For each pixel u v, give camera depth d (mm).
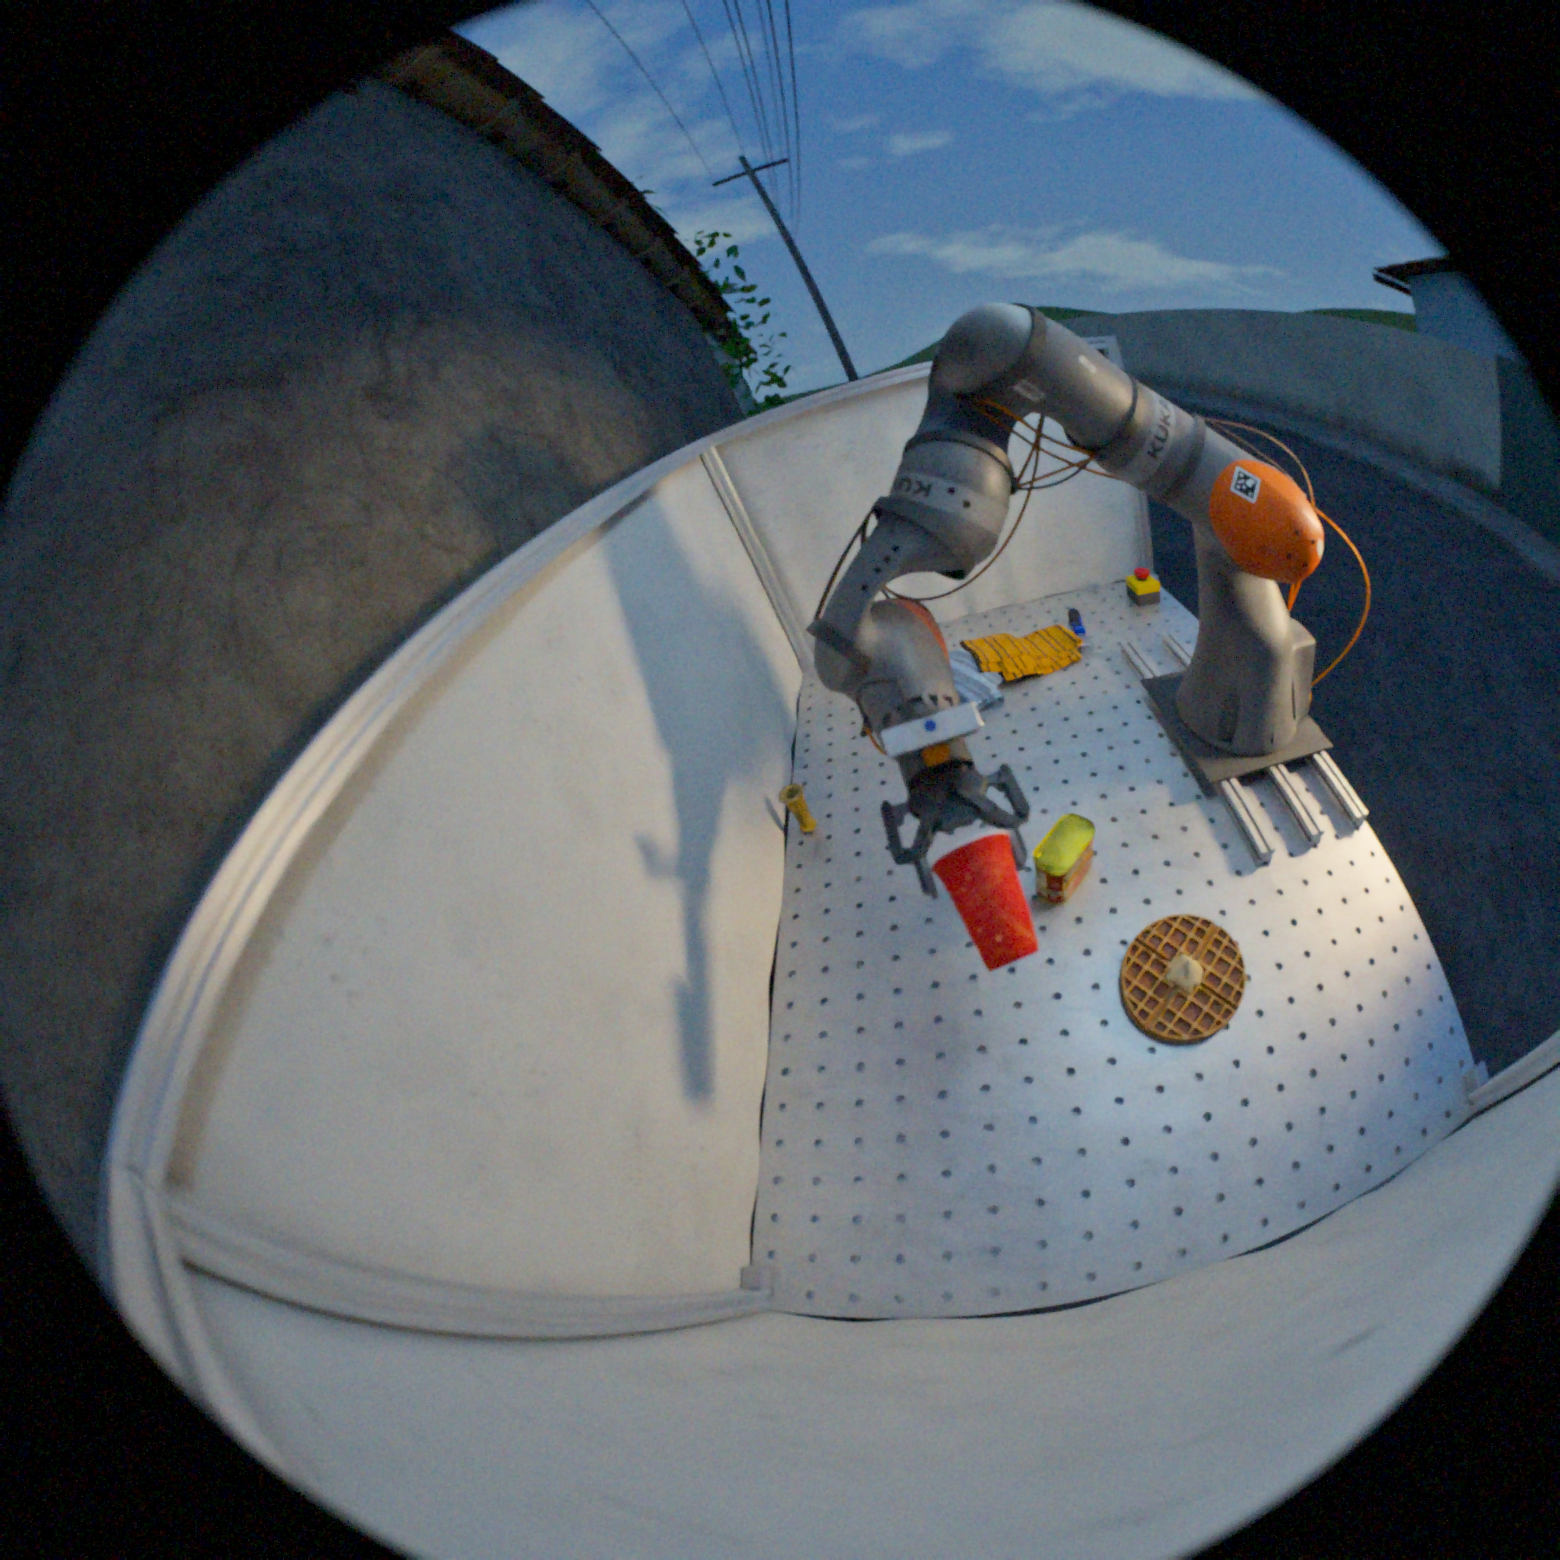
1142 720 832
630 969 479
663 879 585
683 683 733
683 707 712
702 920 643
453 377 474
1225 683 624
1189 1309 184
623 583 624
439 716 329
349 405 316
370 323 307
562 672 485
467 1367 114
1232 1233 290
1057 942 643
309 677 309
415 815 296
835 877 873
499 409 578
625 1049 441
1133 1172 402
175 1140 77
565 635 496
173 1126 72
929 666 546
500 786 379
